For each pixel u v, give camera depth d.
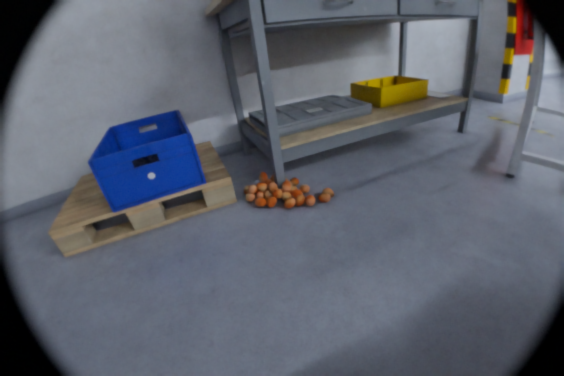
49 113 1.265
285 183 1.209
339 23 1.264
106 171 0.939
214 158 1.393
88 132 1.398
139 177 1.006
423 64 2.195
